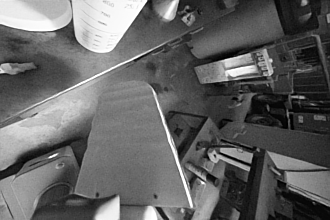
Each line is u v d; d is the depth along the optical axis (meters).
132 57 0.276
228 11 0.696
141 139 0.099
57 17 0.182
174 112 1.419
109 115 0.130
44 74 0.182
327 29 2.709
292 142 1.264
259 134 1.518
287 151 1.162
